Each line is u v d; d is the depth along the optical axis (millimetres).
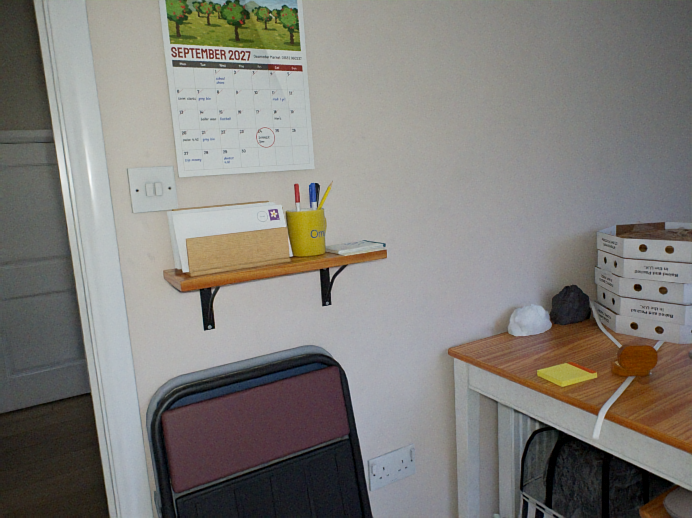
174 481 1032
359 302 1322
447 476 1540
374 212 1315
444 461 1527
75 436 2675
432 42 1345
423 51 1335
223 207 1087
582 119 1662
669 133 1904
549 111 1585
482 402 1578
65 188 1013
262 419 1127
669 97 1880
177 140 1053
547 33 1545
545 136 1588
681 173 1971
